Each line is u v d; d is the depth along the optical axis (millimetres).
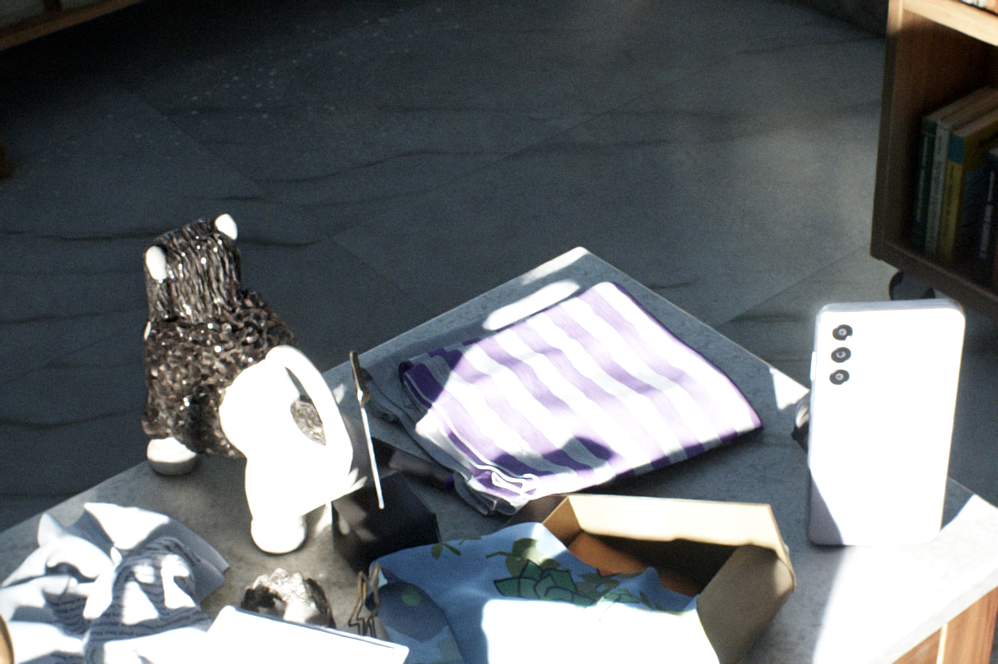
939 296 2466
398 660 813
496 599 901
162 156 2933
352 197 2786
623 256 2598
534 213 2713
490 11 3329
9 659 774
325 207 2765
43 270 2659
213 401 982
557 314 1134
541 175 2808
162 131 3006
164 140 2979
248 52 3243
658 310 1173
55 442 2307
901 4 2137
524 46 3197
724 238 2623
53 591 948
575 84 3062
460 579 939
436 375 1096
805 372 2338
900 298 2399
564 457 1023
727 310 2468
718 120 2925
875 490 947
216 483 1051
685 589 949
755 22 3223
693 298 2497
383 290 2560
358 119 3001
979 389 2286
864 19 3160
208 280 981
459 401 1072
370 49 3223
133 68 3215
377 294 2552
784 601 906
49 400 2385
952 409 912
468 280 2569
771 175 2767
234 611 846
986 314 2246
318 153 2911
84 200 2827
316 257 2645
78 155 2953
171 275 973
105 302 2577
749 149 2839
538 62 3140
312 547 999
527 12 3316
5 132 3037
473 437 1058
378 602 882
